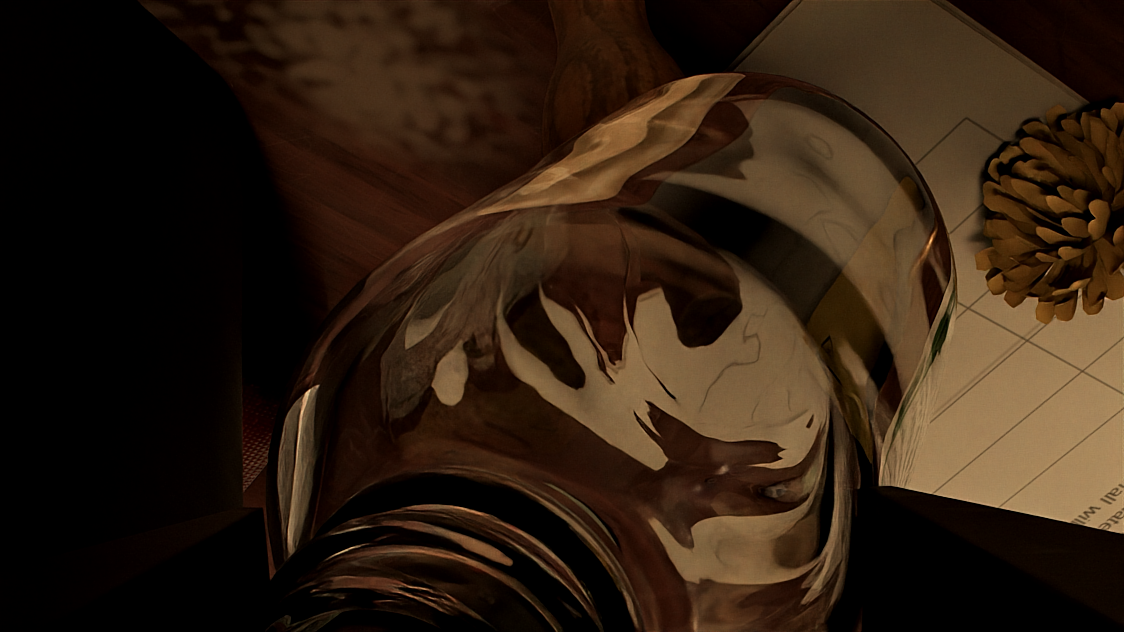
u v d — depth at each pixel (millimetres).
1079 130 431
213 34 372
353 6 375
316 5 373
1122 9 421
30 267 289
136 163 333
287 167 407
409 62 391
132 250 320
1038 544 88
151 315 317
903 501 103
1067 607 76
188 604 91
